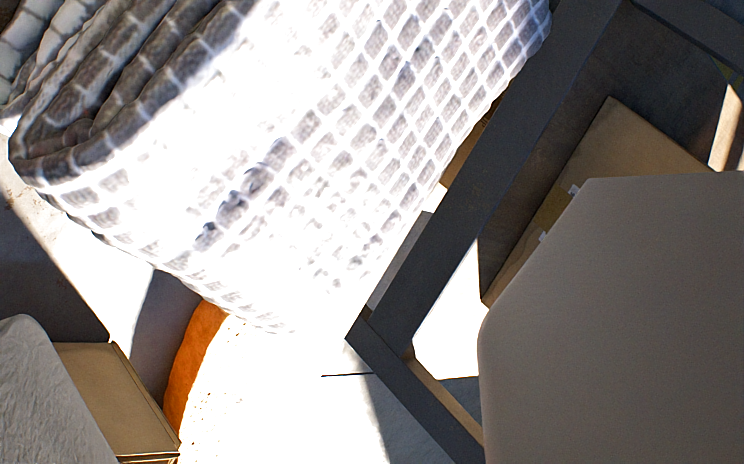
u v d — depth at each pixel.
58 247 0.287
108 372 0.313
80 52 0.201
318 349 0.453
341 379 2.138
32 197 0.267
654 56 0.870
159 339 0.355
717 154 1.238
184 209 0.224
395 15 0.241
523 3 0.287
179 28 0.193
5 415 0.063
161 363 0.366
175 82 0.189
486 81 0.297
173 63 0.188
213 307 0.354
